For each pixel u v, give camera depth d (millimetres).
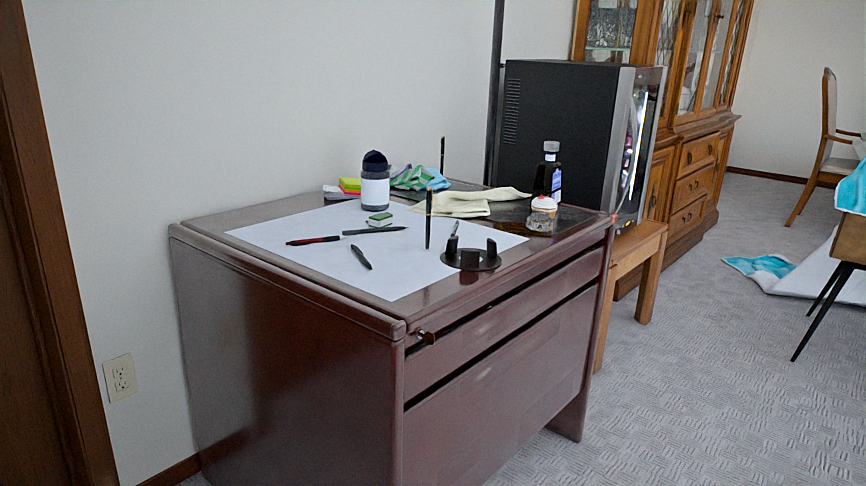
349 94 1731
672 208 3069
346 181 1611
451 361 1096
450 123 2146
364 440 1050
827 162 3936
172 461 1577
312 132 1660
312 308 1049
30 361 1345
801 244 3737
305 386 1134
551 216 1472
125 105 1247
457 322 1118
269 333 1171
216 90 1401
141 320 1403
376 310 969
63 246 1208
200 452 1582
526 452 1769
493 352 1232
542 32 2477
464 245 1275
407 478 1082
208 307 1319
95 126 1211
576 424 1790
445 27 1986
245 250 1213
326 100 1670
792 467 1738
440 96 2061
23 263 1252
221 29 1370
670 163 2937
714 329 2575
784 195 4972
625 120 1968
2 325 1280
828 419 1970
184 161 1384
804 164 5376
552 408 1578
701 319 2665
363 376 1001
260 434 1316
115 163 1262
